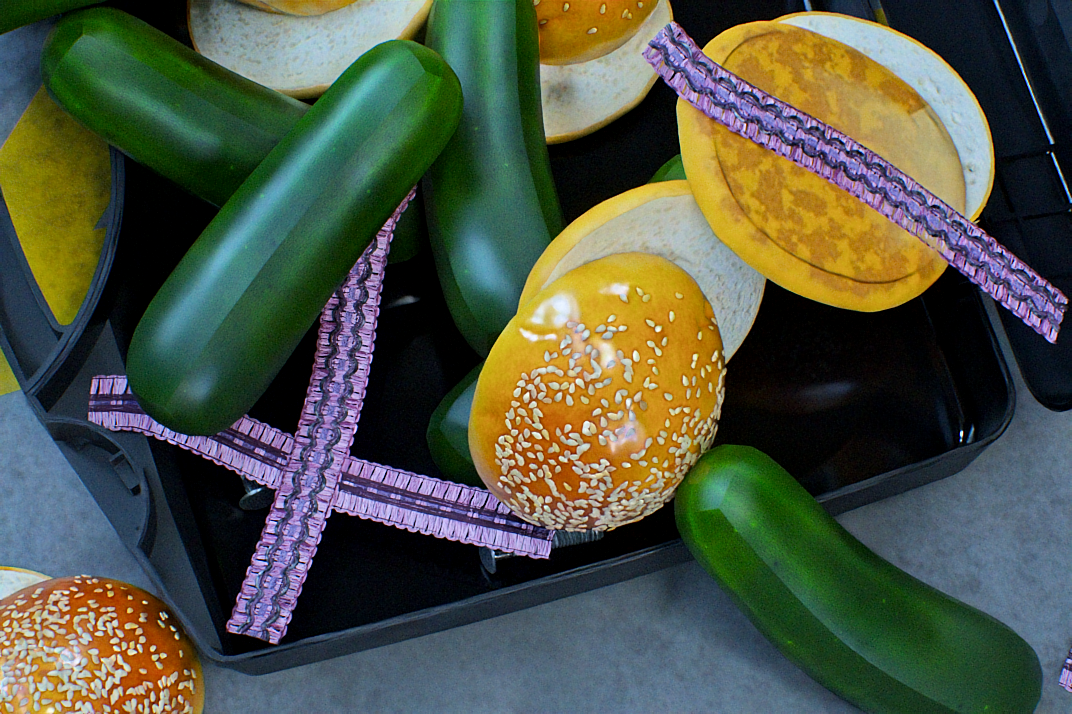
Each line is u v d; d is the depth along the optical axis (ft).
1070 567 2.722
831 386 2.773
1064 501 2.747
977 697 2.519
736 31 2.492
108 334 2.681
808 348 2.787
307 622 2.666
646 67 2.852
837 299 2.435
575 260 2.404
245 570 2.682
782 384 2.772
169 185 2.826
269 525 2.605
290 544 2.596
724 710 2.658
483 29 2.662
